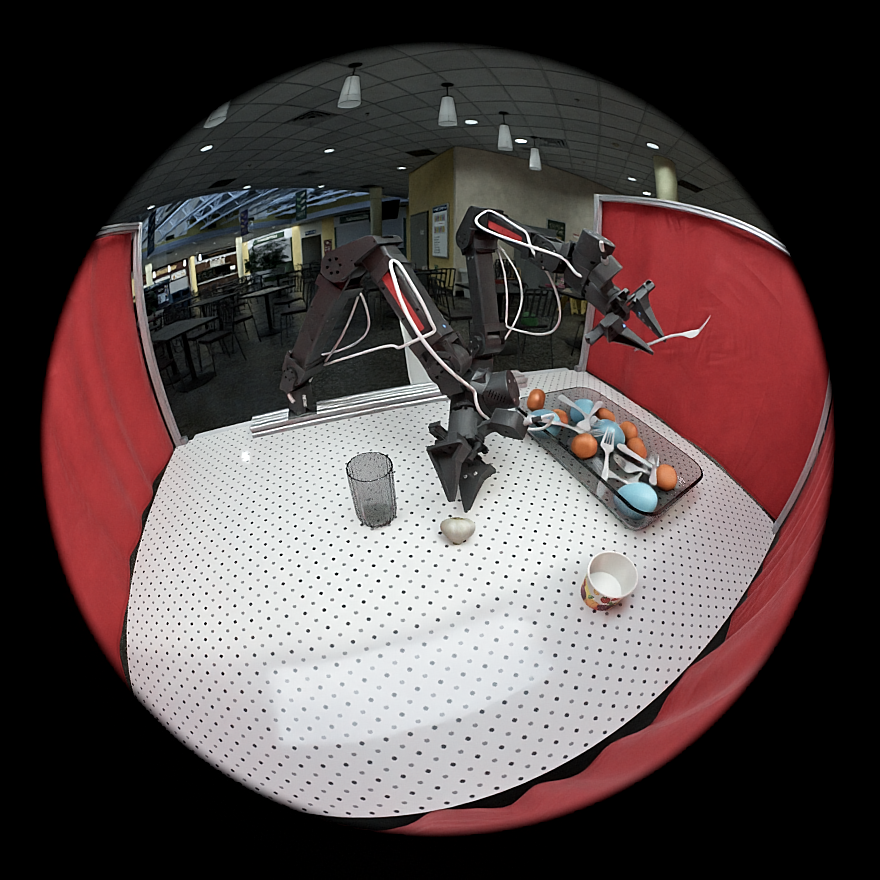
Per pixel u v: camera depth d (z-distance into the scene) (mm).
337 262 458
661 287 637
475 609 370
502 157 5180
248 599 357
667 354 696
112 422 373
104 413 346
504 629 344
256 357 3778
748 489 492
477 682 286
